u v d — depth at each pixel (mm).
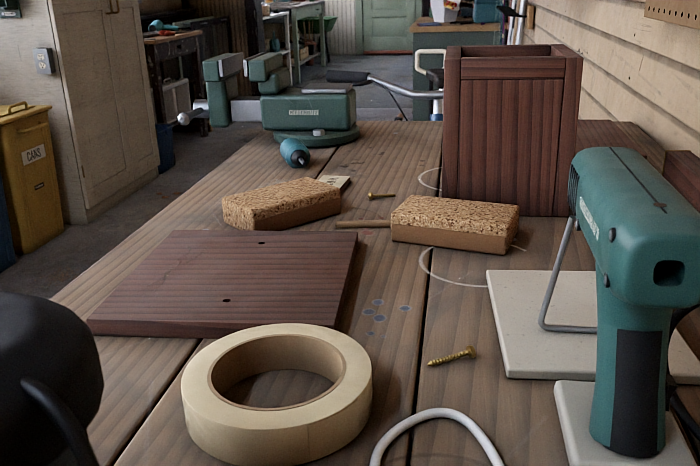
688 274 279
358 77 1742
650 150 916
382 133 1065
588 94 1532
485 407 385
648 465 319
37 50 3014
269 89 988
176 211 733
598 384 336
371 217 694
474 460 344
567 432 346
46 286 2684
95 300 532
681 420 374
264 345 419
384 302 513
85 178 3286
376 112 5918
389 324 480
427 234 610
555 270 423
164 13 5298
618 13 1254
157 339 470
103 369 436
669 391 337
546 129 648
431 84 2785
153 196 3777
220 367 397
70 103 3140
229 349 404
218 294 503
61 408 193
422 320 489
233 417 342
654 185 324
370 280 550
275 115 1006
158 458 352
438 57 3859
